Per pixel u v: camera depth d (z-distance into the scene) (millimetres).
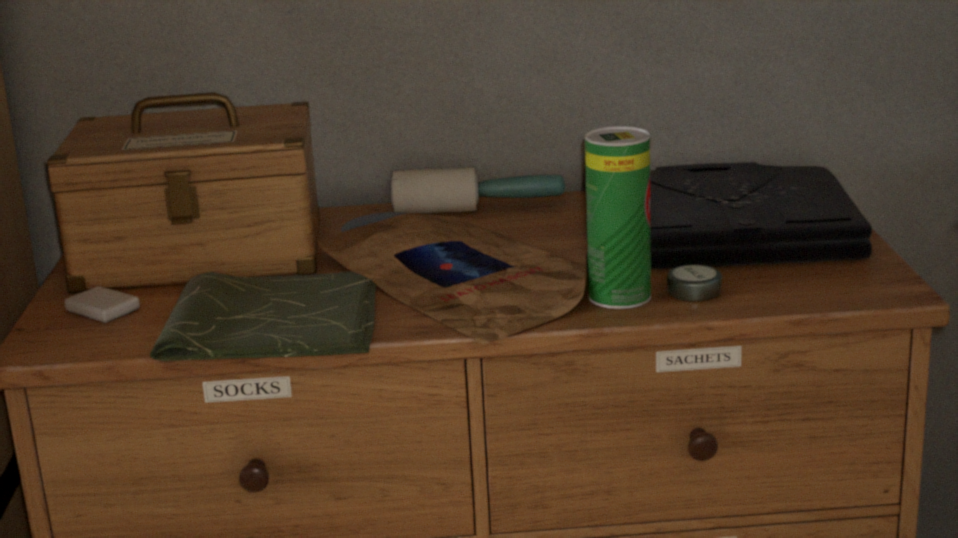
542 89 1788
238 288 1516
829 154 1841
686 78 1793
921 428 1459
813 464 1467
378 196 1827
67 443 1411
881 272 1489
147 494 1436
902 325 1399
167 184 1515
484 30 1757
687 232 1512
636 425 1439
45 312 1499
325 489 1446
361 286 1504
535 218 1719
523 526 1474
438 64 1769
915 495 1488
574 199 1784
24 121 1766
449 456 1440
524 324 1397
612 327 1386
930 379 1968
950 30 1790
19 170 1788
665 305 1431
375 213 1770
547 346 1386
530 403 1423
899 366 1432
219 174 1515
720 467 1462
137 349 1391
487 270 1549
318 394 1407
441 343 1379
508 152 1816
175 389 1396
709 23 1770
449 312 1439
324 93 1774
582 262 1564
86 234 1525
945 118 1832
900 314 1395
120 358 1371
